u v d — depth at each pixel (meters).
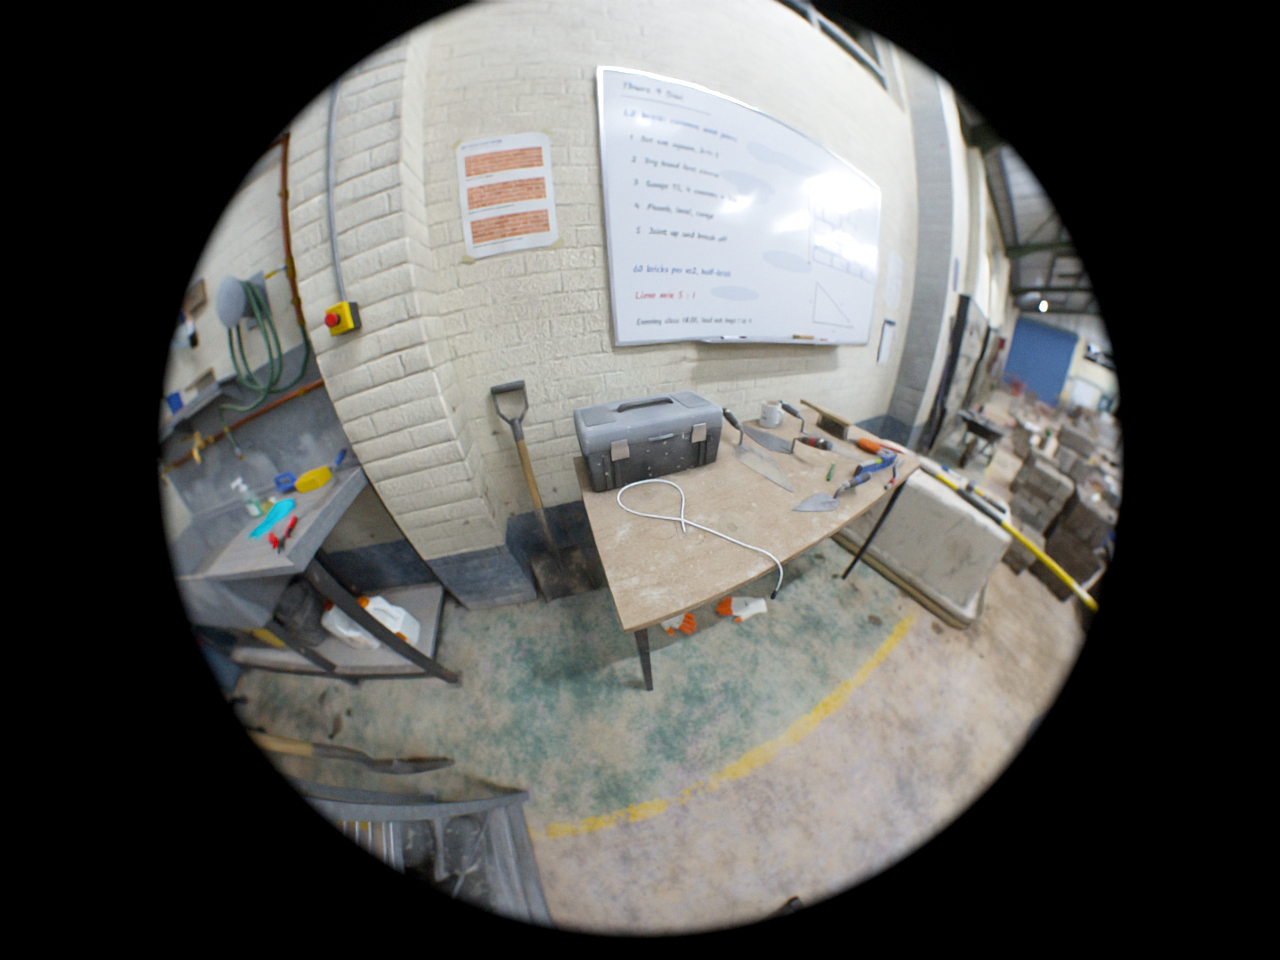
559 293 0.751
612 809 0.406
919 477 0.947
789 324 1.084
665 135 0.542
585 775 0.505
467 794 0.371
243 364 0.325
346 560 0.839
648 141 0.545
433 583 1.005
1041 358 4.458
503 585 1.038
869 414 1.782
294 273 0.319
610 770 0.524
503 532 0.953
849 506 0.564
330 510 0.445
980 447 1.985
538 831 0.314
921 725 0.389
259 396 0.402
